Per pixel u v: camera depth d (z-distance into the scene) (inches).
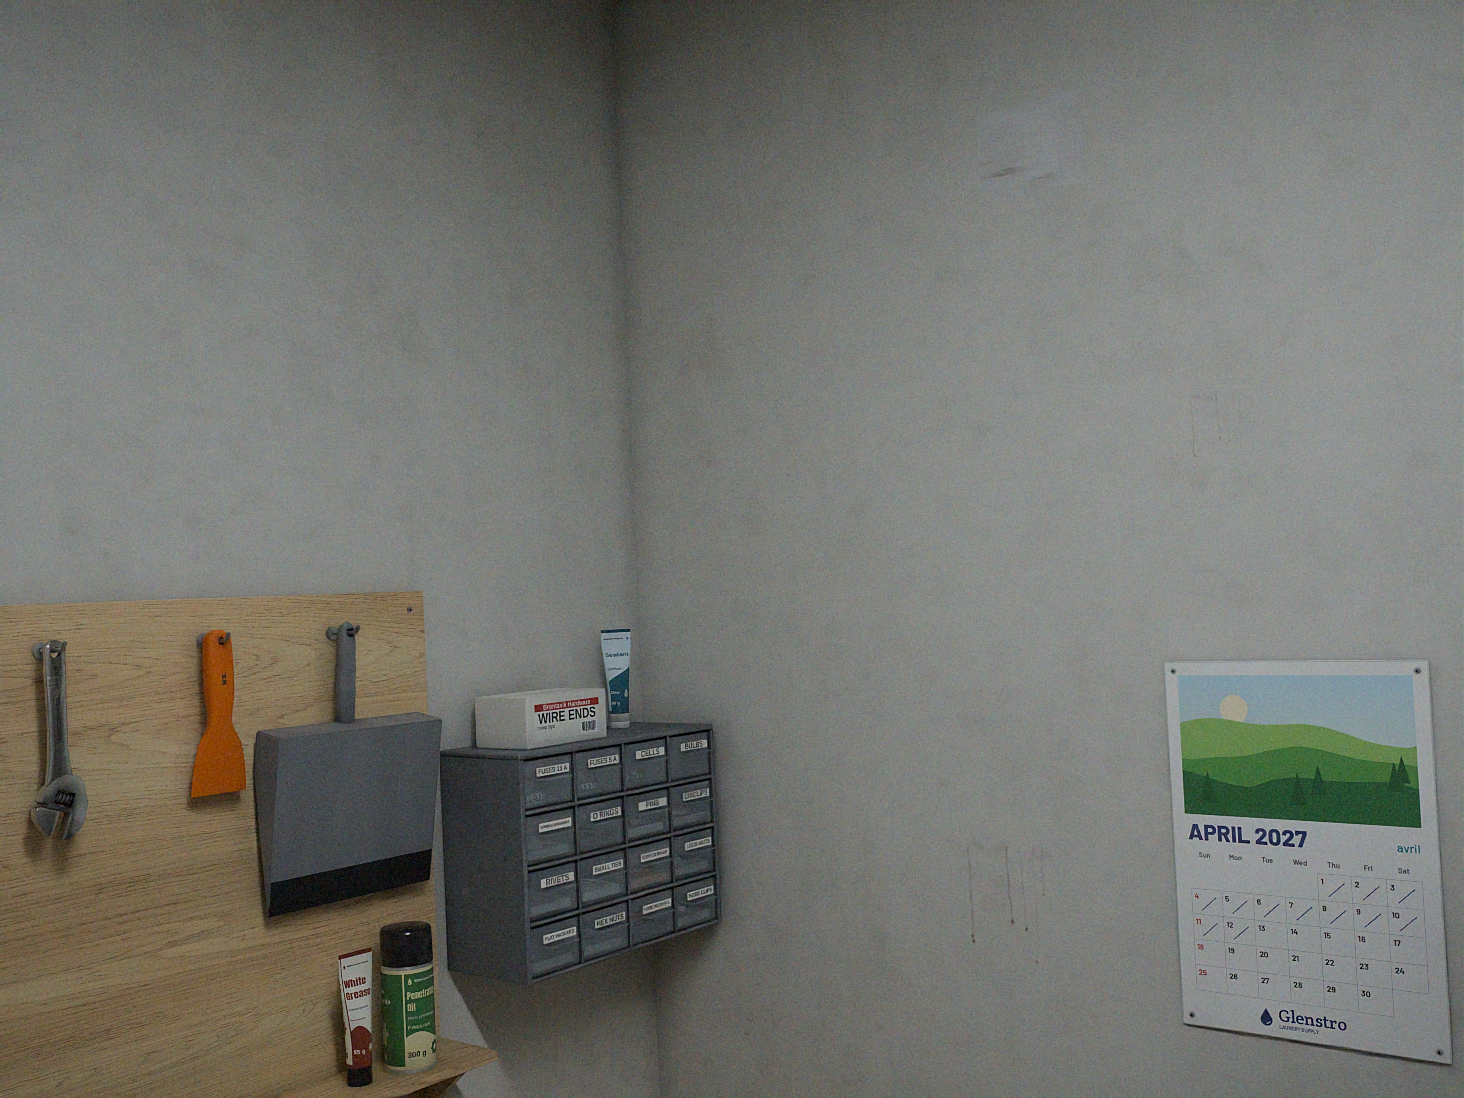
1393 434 62.59
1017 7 73.75
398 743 71.62
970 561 75.69
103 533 63.42
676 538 88.50
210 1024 65.33
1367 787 63.16
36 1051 59.19
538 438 84.51
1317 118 64.50
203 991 65.14
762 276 84.18
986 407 75.03
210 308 68.13
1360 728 63.33
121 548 64.04
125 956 62.37
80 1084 60.54
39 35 62.36
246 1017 66.76
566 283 87.03
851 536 80.39
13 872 58.85
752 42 84.53
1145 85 69.51
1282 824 65.47
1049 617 72.87
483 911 75.20
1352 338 63.63
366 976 69.31
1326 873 64.28
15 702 59.27
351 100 75.21
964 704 75.97
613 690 85.50
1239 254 66.73
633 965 88.45
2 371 60.35
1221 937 67.26
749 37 84.66
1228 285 67.06
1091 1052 71.61
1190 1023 68.24
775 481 83.69
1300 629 65.12
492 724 76.96
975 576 75.51
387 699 74.02
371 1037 68.96
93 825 61.57
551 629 84.51
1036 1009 73.48
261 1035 67.32
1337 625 64.11
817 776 81.96
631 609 90.02
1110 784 70.88
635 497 90.62
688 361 87.79
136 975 62.71
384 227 76.46
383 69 76.97
